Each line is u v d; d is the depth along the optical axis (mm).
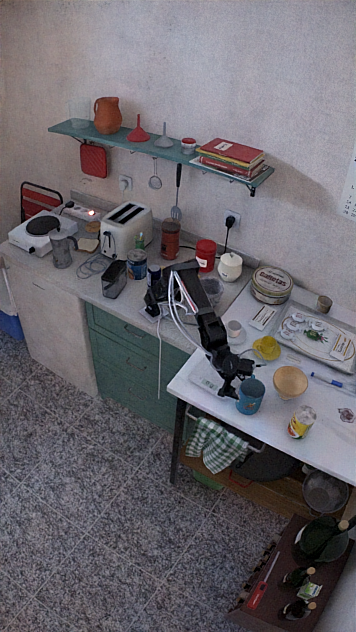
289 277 1835
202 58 1469
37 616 1545
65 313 2017
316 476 1851
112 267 1773
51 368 2533
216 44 1396
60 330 2155
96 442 2283
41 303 2098
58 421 2359
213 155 1540
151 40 1516
